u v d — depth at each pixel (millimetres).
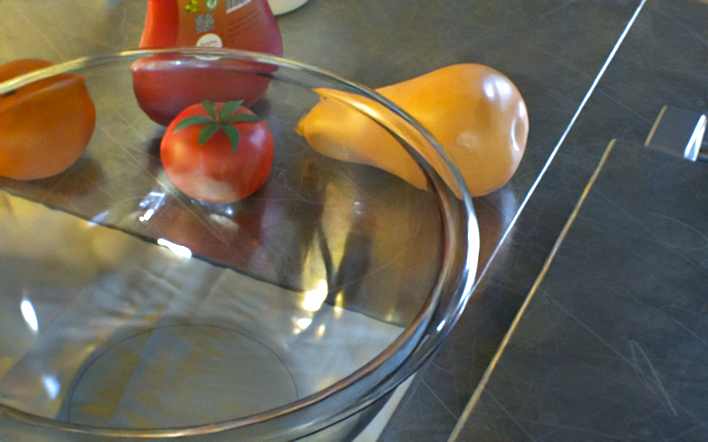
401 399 612
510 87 698
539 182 734
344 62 815
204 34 718
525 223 708
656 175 686
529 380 578
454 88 684
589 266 633
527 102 789
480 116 679
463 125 678
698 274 631
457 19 855
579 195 727
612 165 691
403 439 596
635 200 671
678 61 826
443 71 700
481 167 685
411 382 620
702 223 659
